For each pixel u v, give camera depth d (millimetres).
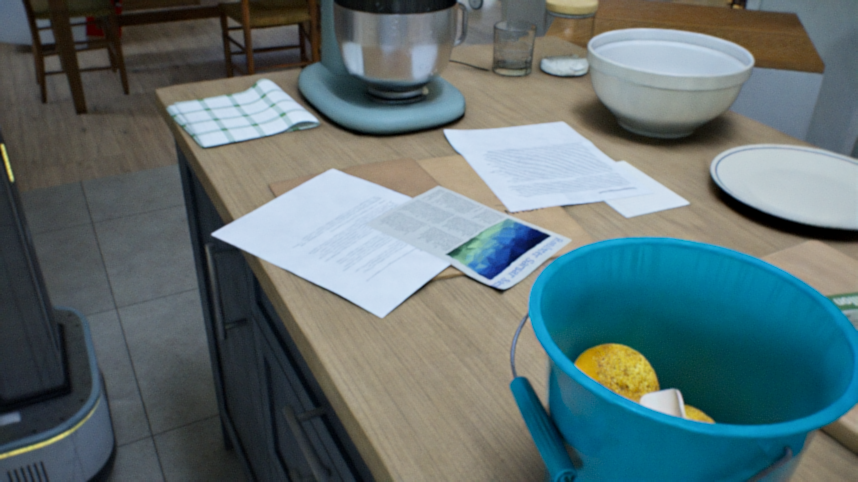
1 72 4221
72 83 3608
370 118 1183
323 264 857
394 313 786
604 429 449
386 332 758
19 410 1556
